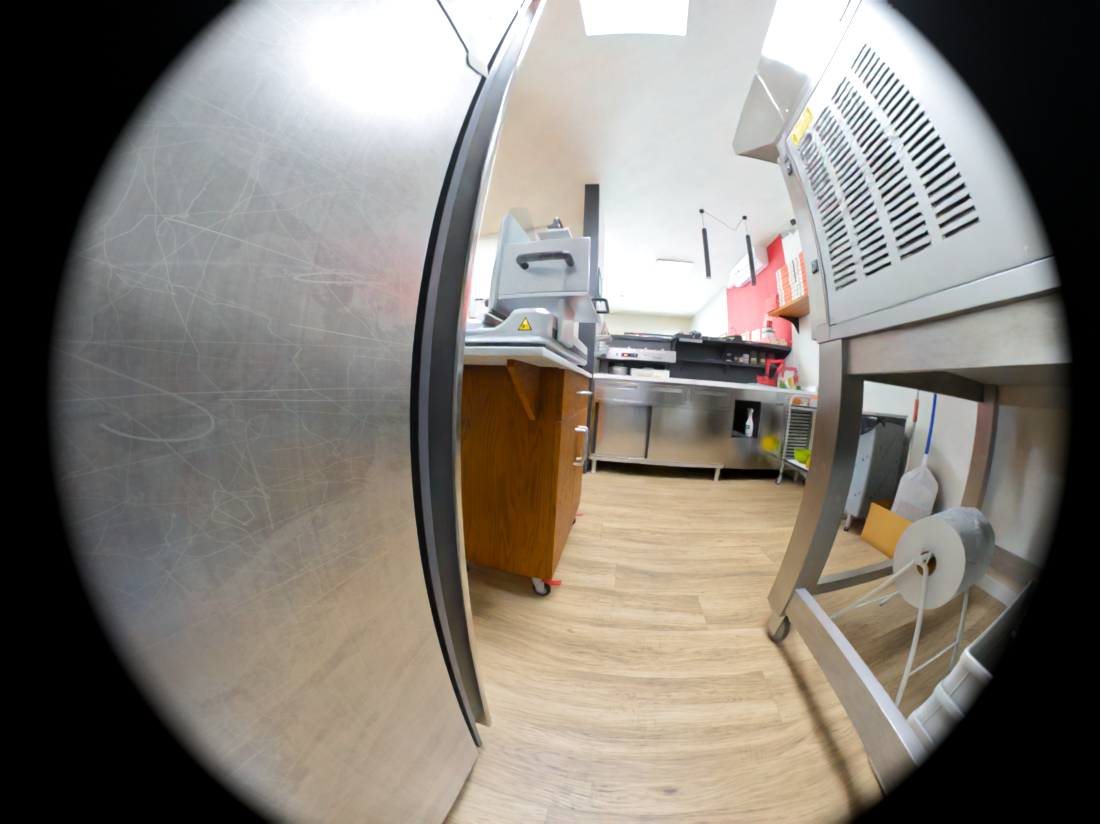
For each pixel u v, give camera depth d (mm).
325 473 106
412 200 141
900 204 175
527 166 1997
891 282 259
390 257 136
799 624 401
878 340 333
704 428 2132
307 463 95
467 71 134
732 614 665
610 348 2638
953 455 442
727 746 214
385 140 100
